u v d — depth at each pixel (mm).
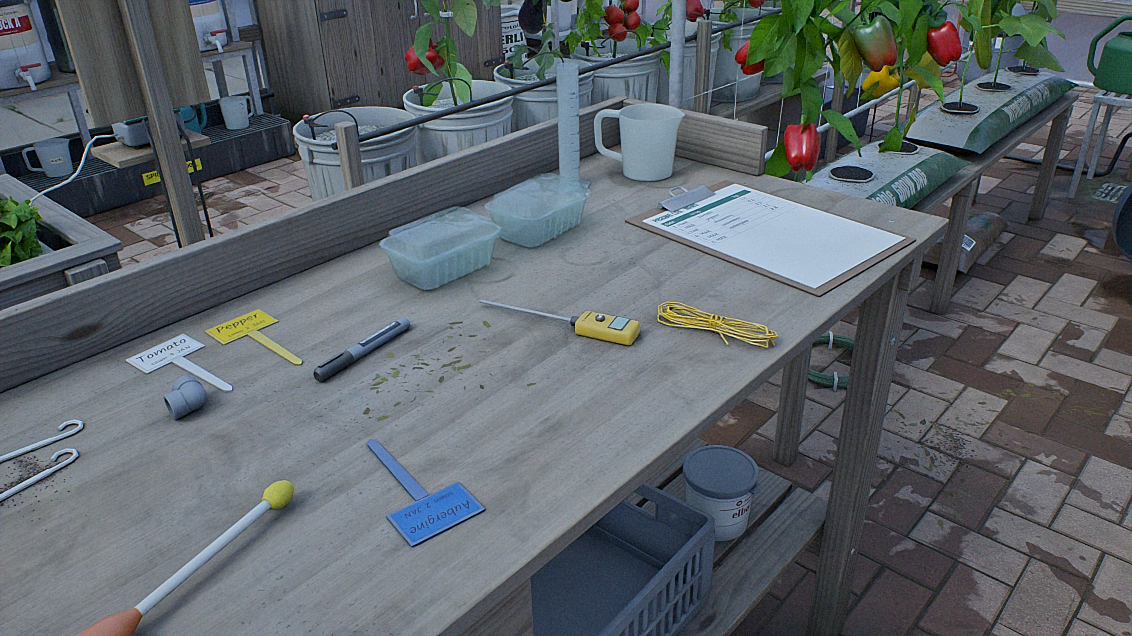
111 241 1679
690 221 1228
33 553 693
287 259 1105
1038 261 2968
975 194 3403
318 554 684
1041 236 3142
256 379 908
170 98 1963
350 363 921
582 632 1288
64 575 671
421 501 731
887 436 2146
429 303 1045
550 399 862
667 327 980
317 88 4324
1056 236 3139
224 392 888
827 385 2322
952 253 2560
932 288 2816
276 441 813
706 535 1248
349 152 1821
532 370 909
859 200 1293
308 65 4299
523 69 2437
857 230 1186
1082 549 1798
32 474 779
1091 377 2348
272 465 782
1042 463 2046
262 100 4706
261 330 998
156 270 979
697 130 1434
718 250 1142
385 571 666
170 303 1005
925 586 1728
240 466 782
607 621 1305
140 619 614
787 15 1722
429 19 4564
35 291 1601
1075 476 2003
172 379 912
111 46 1836
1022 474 2009
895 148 2295
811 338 972
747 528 1485
